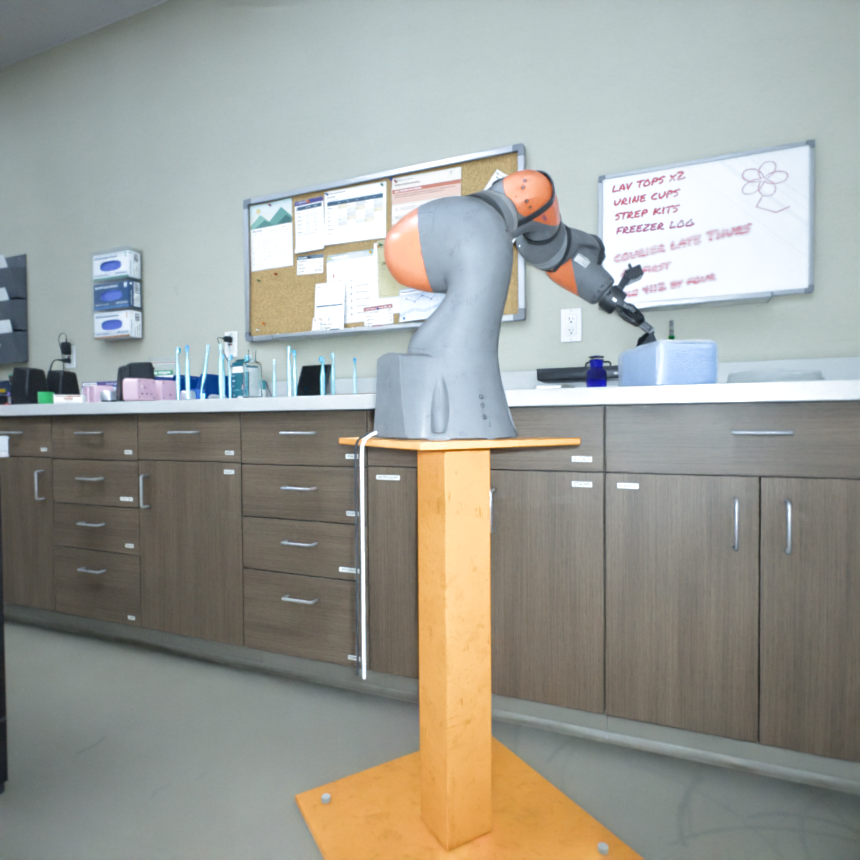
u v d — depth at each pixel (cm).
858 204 154.8
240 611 166.7
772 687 113.5
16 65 293.2
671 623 120.6
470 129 197.8
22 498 205.3
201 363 248.7
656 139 174.4
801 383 108.3
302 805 110.0
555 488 129.6
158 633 191.5
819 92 157.7
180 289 252.5
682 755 127.0
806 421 110.1
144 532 181.5
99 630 203.0
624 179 176.9
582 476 127.1
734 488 115.3
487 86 195.0
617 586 124.7
